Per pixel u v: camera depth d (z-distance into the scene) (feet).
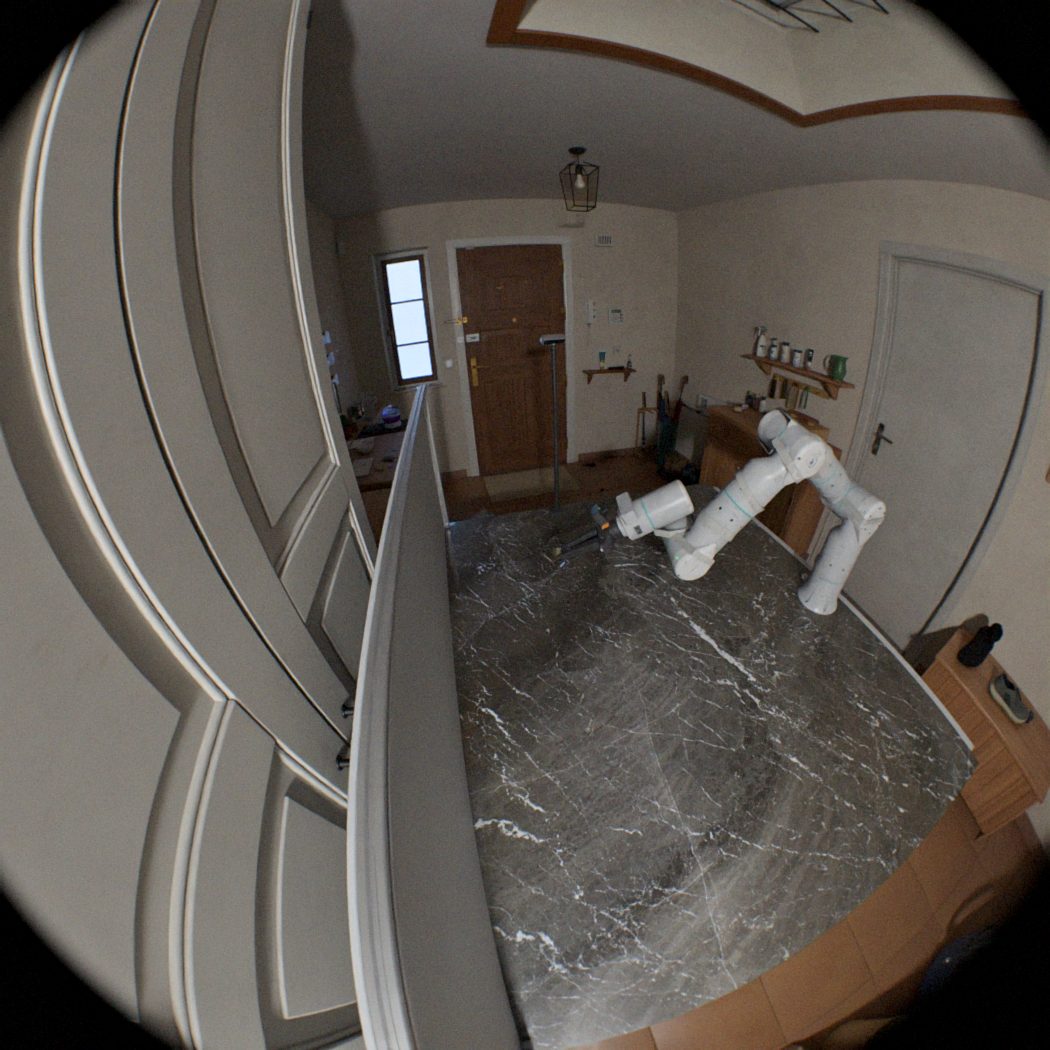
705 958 0.908
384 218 7.491
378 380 9.686
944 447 3.468
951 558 3.465
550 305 9.557
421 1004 0.320
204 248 0.598
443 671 2.403
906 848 0.920
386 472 5.622
